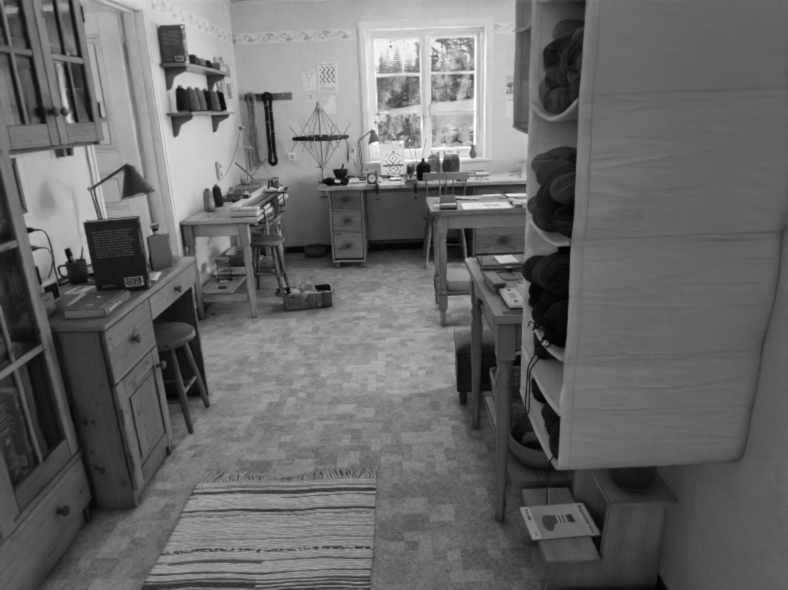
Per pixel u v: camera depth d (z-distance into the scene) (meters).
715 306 1.074
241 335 3.712
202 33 4.382
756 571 1.162
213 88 4.483
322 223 5.783
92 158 2.691
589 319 1.083
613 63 0.939
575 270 1.057
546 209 1.149
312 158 5.580
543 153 1.333
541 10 1.252
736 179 1.005
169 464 2.348
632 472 1.477
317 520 1.985
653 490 1.503
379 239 5.836
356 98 5.404
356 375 3.088
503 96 5.399
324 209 5.738
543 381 1.345
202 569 1.783
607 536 1.524
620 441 1.174
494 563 1.774
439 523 1.957
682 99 0.963
